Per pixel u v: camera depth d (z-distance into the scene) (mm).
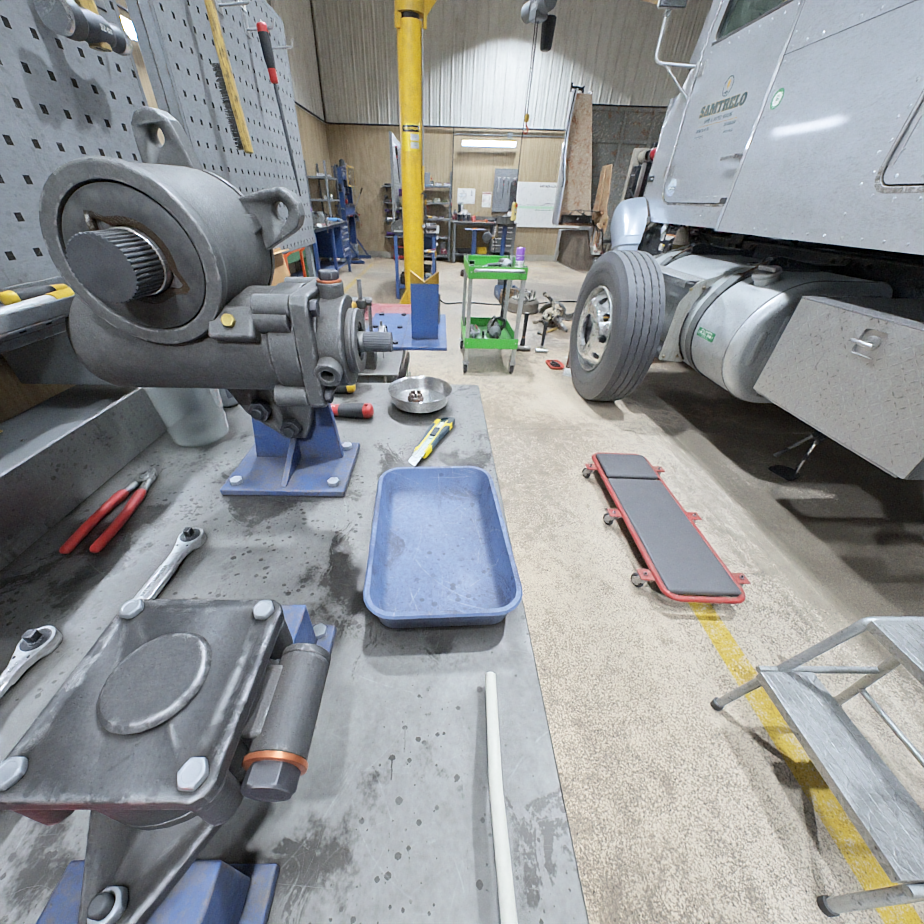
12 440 2008
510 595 433
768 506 1988
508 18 7395
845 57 1469
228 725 212
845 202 1461
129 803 185
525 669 393
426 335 1257
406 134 4325
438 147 8512
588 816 970
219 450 714
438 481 615
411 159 4449
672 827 956
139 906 200
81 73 538
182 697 218
